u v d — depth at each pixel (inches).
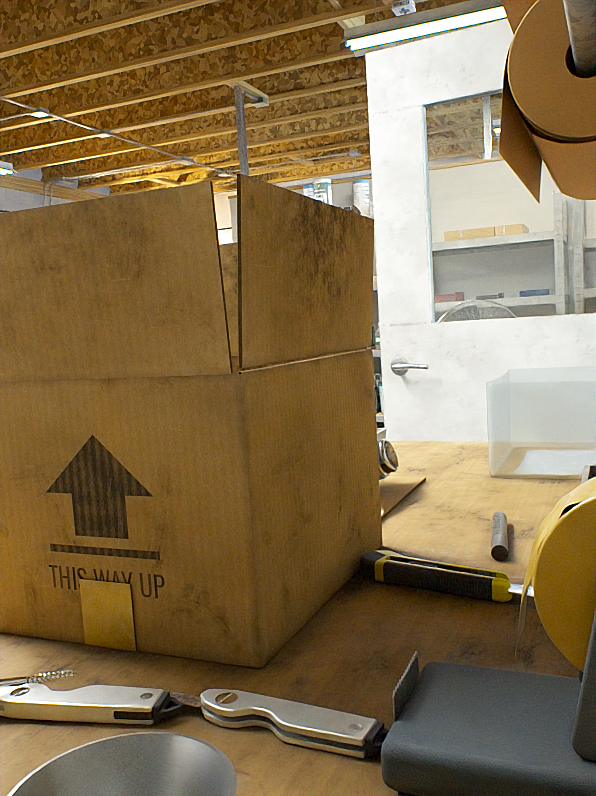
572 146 27.04
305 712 17.42
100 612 22.68
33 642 23.66
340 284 26.66
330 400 25.97
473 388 95.50
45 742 17.73
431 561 26.67
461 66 91.51
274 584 21.59
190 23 185.70
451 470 45.84
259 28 178.75
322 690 19.40
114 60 195.49
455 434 97.34
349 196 202.99
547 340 90.52
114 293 20.97
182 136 269.76
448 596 25.33
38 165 296.46
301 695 19.20
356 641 22.23
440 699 16.26
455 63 91.81
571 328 89.06
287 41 201.32
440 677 17.25
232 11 180.95
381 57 96.10
